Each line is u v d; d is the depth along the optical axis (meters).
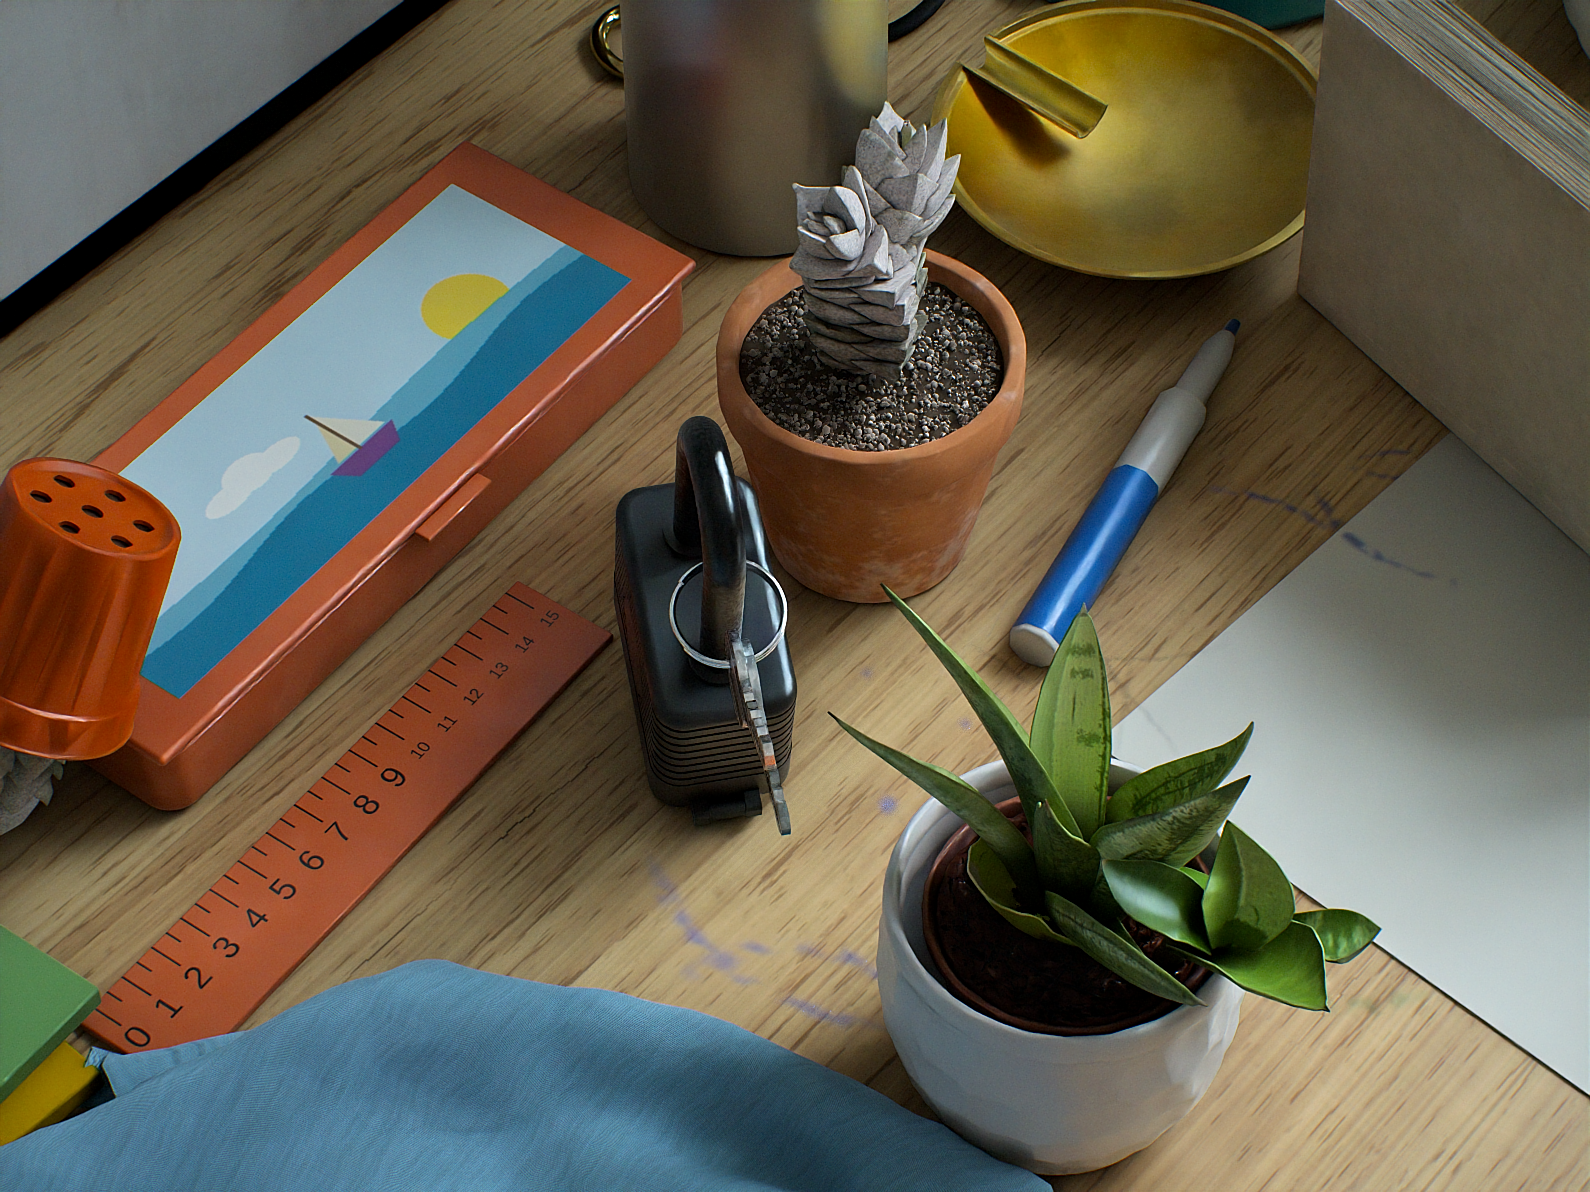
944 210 0.879
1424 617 0.933
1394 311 0.967
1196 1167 0.833
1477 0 1.081
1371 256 0.964
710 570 0.808
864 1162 0.805
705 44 0.959
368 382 0.948
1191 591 0.940
